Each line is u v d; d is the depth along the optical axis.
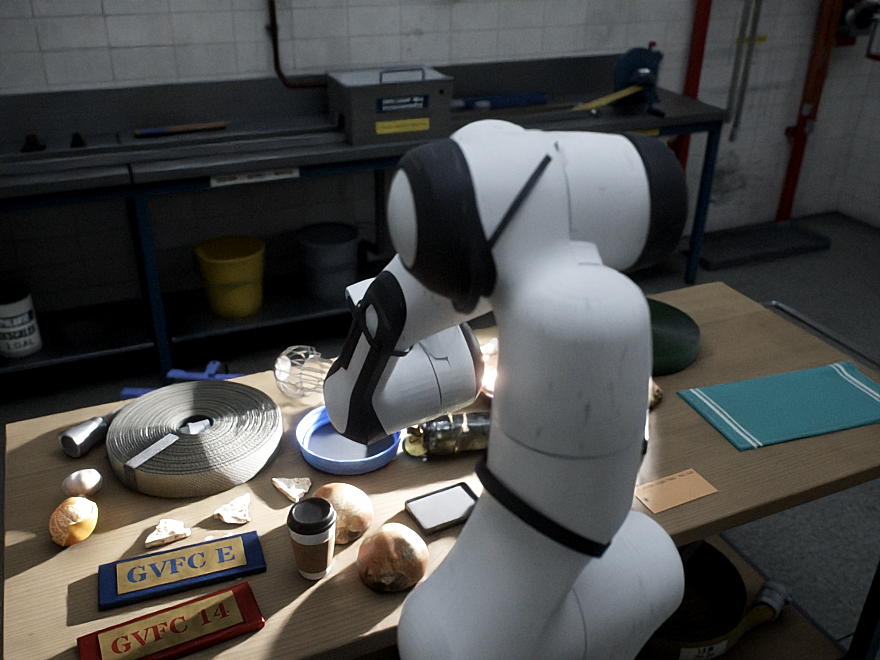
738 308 1.952
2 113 2.892
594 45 3.767
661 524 1.288
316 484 1.355
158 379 3.124
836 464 1.432
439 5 3.390
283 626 1.098
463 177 0.546
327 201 3.558
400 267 0.773
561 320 0.526
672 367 1.675
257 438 1.382
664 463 1.424
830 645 1.869
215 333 3.093
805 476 1.401
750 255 4.174
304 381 1.629
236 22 3.098
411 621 0.636
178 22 3.016
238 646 1.068
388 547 1.148
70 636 1.076
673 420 1.539
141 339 3.026
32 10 2.816
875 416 1.558
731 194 4.516
